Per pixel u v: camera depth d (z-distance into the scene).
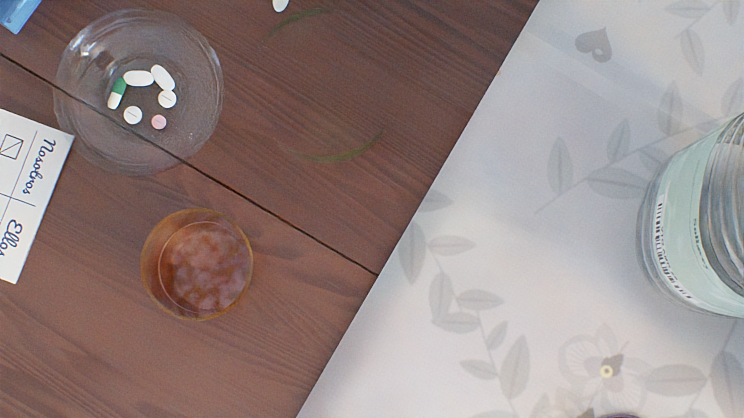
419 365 0.671
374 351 0.671
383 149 0.686
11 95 0.687
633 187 0.683
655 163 0.684
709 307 0.614
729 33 0.693
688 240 0.564
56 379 0.670
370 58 0.691
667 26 0.693
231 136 0.686
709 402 0.671
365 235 0.680
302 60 0.691
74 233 0.679
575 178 0.683
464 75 0.691
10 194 0.678
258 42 0.692
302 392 0.671
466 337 0.673
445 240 0.679
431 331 0.673
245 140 0.685
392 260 0.677
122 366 0.671
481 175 0.683
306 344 0.673
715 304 0.595
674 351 0.674
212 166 0.684
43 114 0.686
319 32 0.693
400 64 0.691
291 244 0.679
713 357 0.674
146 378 0.670
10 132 0.681
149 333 0.673
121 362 0.671
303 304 0.676
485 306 0.675
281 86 0.689
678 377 0.673
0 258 0.674
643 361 0.673
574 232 0.680
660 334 0.675
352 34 0.693
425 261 0.678
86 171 0.683
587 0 0.694
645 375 0.672
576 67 0.690
